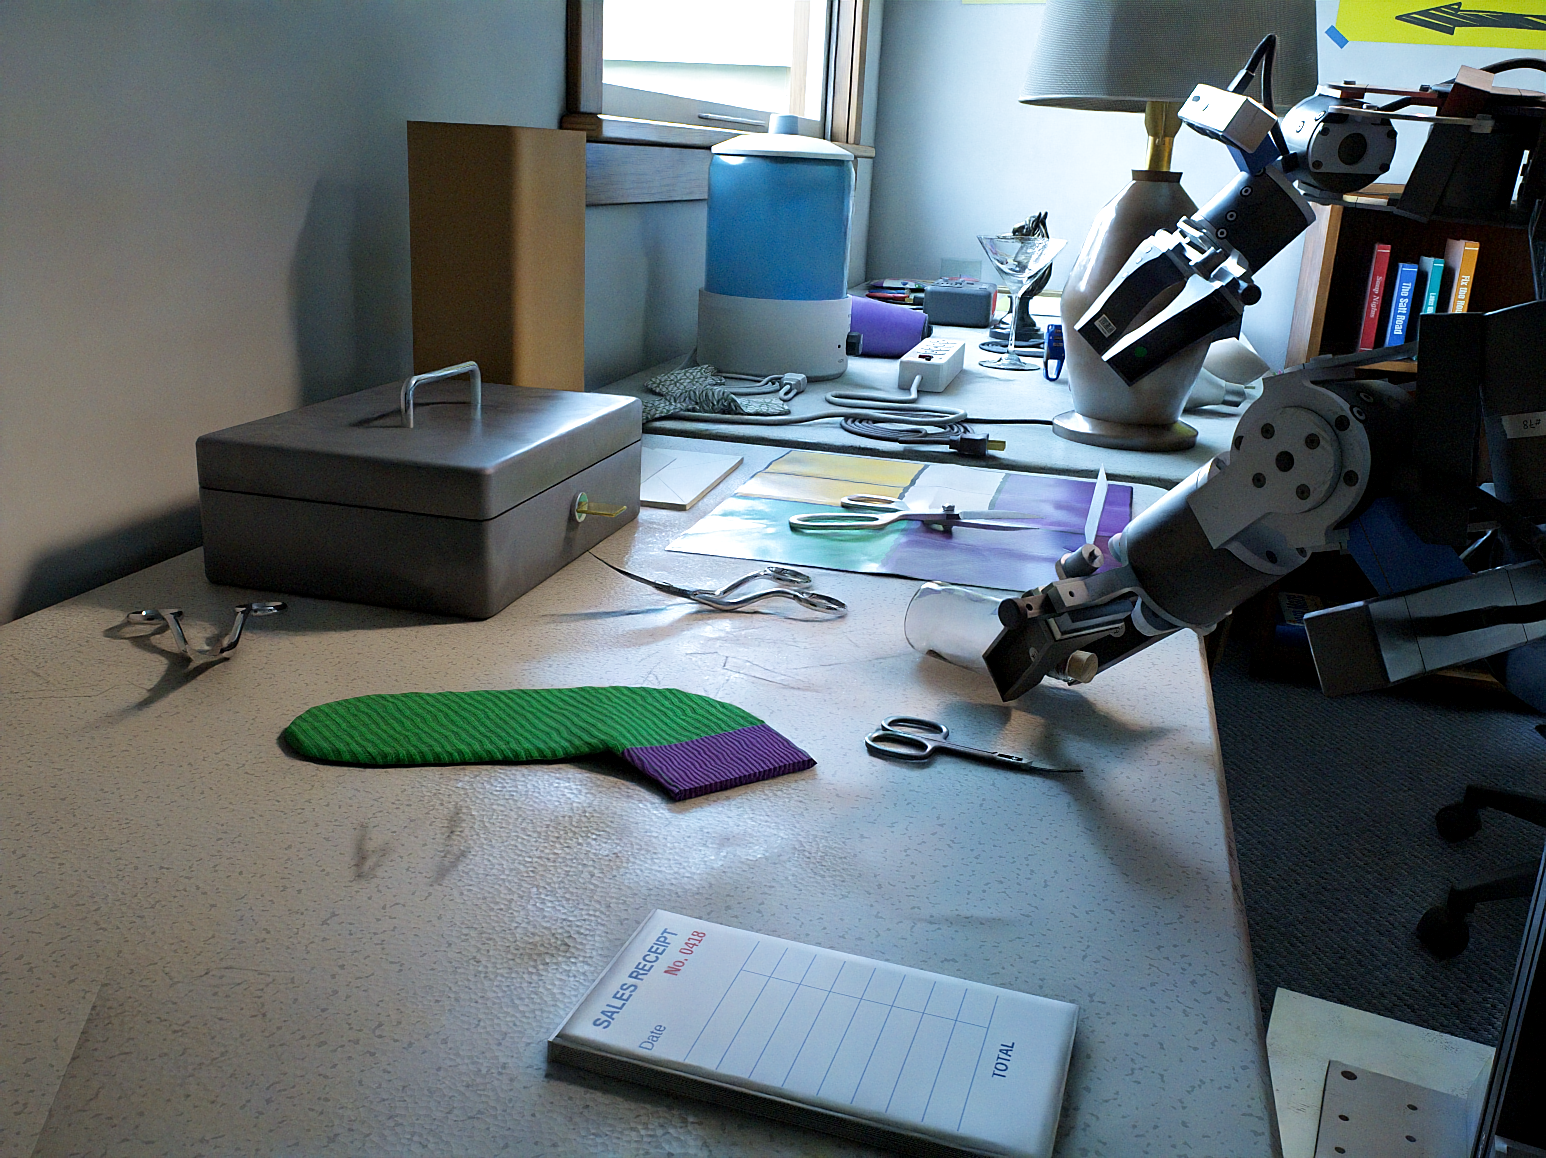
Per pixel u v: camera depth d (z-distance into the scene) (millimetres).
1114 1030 414
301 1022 398
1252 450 519
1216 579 555
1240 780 2352
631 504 941
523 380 997
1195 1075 395
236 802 525
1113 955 454
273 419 805
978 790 569
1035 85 1229
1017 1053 389
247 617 693
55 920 442
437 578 735
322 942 437
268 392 935
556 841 509
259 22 878
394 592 744
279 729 591
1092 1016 420
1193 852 526
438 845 501
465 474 714
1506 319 470
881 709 648
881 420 1341
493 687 649
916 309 2344
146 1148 345
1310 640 477
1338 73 2735
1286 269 2858
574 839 511
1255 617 2866
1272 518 522
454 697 622
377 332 1064
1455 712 2713
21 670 639
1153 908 484
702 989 410
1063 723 643
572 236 1059
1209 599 565
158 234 810
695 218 1814
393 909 458
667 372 1601
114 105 763
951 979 423
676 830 522
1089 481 1152
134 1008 400
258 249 905
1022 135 2913
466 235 968
